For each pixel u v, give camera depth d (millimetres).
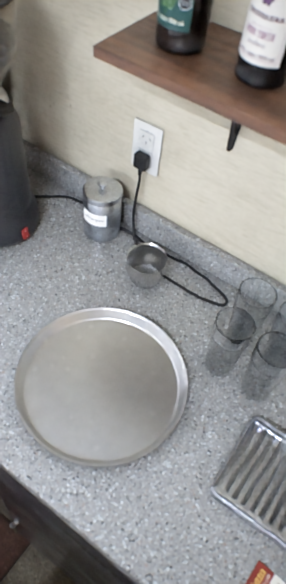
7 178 1005
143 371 967
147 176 1097
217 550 782
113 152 1115
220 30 764
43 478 828
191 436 895
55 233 1178
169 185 1073
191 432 899
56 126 1178
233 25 768
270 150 868
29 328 1008
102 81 1002
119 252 1158
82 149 1173
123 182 1159
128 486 831
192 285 1114
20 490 902
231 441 895
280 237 977
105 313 1031
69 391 928
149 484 836
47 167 1263
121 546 774
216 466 865
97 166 1179
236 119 638
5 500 1159
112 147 1106
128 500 818
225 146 920
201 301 1088
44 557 1544
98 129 1097
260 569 768
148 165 1051
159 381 957
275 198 926
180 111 932
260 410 938
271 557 782
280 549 791
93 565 943
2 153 957
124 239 1185
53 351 978
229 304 1089
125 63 688
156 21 765
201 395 947
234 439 898
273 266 1038
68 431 880
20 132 985
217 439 895
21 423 883
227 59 709
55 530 957
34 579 1506
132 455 861
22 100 1193
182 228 1125
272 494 840
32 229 1148
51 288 1076
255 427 894
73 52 1000
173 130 971
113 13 886
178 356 973
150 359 985
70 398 920
